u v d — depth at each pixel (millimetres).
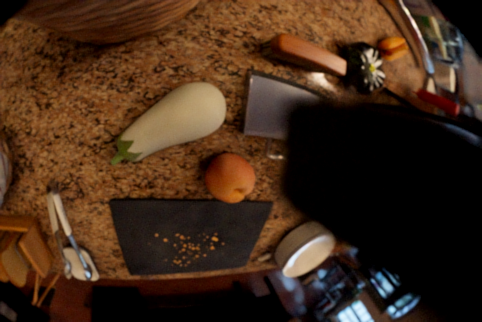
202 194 321
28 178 164
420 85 230
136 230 313
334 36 157
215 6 111
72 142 178
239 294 2330
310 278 2236
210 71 187
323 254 520
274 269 2666
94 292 1636
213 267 468
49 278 1372
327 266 3620
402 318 3131
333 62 157
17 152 125
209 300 2736
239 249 448
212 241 398
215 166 240
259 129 267
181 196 310
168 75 175
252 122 256
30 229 191
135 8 53
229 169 231
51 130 147
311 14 125
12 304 1075
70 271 295
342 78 225
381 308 4054
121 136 179
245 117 227
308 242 436
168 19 103
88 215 265
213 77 195
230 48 168
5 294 963
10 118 82
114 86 157
